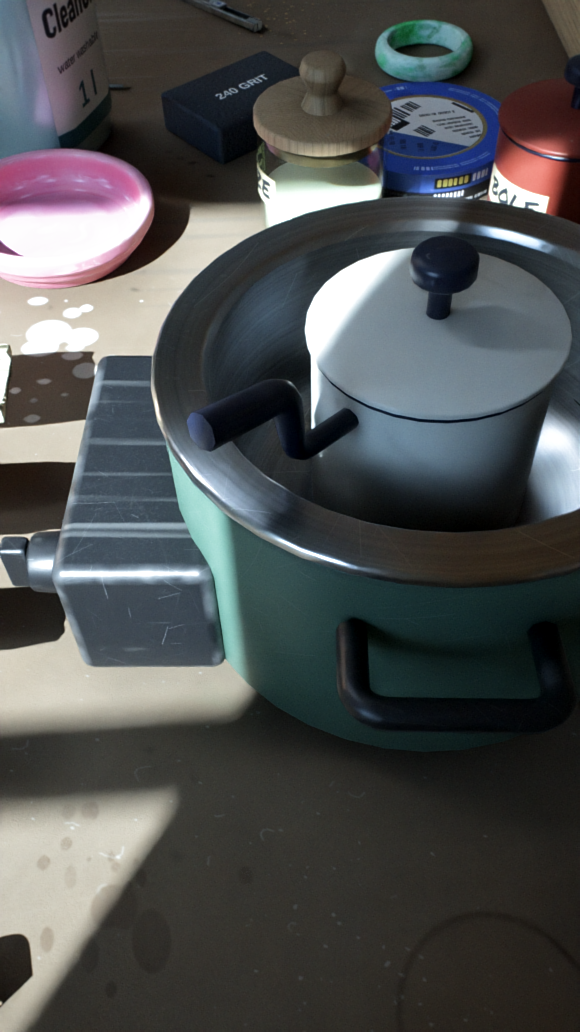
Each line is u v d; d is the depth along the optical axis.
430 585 0.268
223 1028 0.311
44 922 0.333
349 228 0.378
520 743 0.371
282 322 0.391
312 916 0.331
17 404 0.502
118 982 0.320
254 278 0.362
